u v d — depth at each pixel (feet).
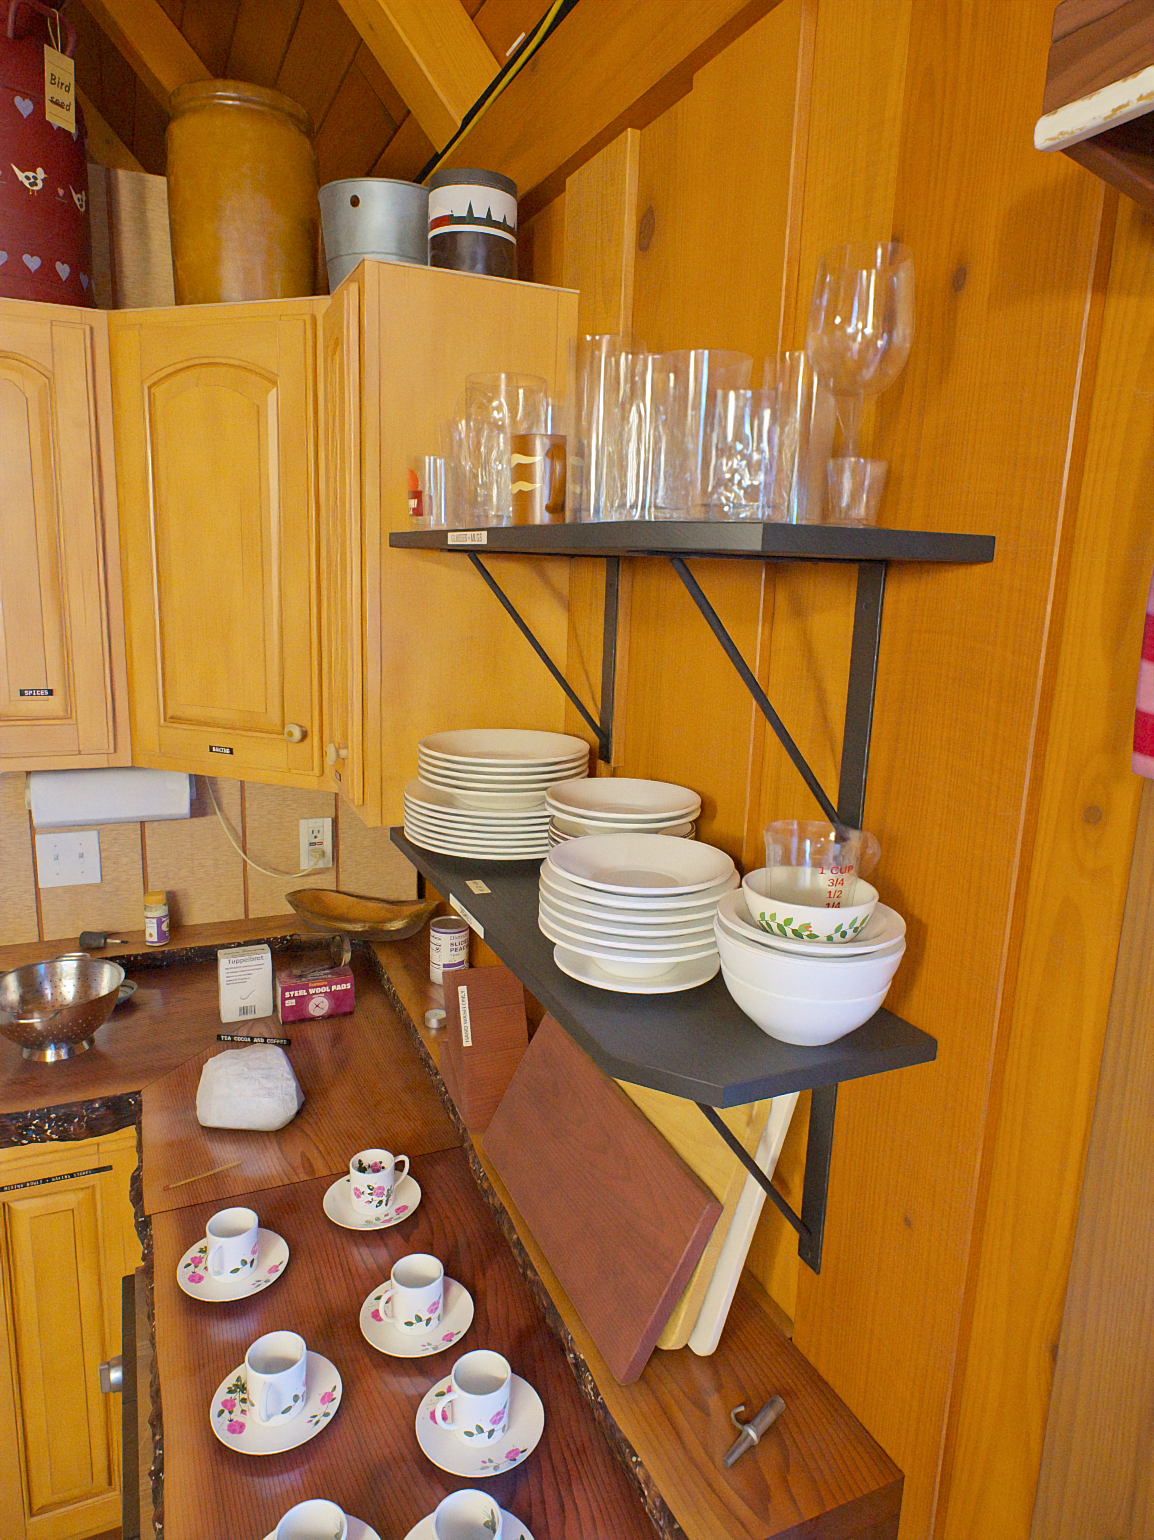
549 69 4.537
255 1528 2.865
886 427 2.816
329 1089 5.227
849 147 2.983
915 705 2.768
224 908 7.182
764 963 2.532
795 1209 3.510
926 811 2.750
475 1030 4.744
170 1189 4.366
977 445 2.523
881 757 2.904
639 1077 2.564
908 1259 2.907
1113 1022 2.247
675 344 3.955
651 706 4.287
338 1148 4.711
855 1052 2.653
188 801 6.513
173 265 5.408
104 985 5.807
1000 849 2.521
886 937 2.571
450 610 4.642
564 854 3.139
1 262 5.089
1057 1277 2.499
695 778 3.870
